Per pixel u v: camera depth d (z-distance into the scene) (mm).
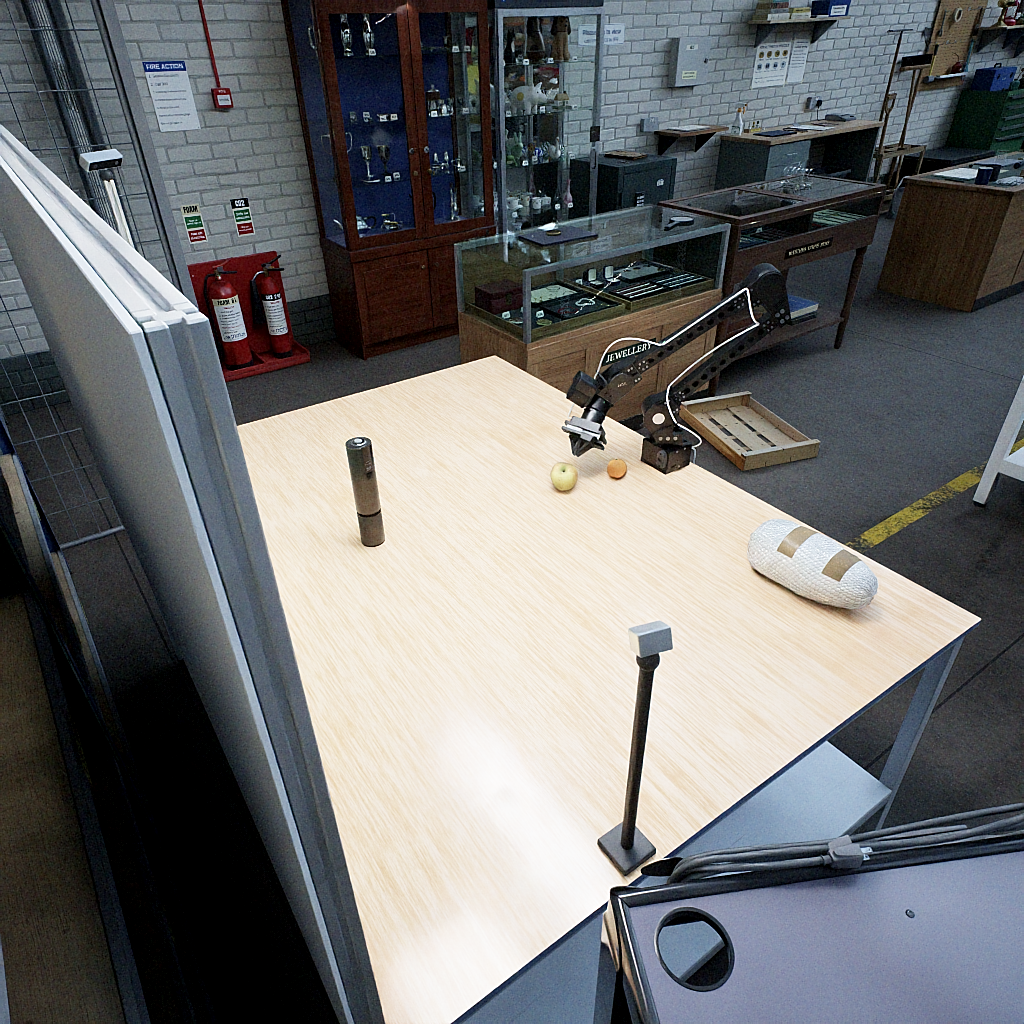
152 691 2302
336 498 1835
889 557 2798
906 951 641
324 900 622
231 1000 1577
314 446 2065
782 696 1275
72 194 613
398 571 1585
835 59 6467
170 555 646
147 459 499
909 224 5145
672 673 1323
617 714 1248
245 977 1613
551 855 1041
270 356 4524
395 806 1110
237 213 4164
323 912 629
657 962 634
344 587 1543
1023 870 700
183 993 1114
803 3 5962
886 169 7632
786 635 1400
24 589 1253
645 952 641
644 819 1085
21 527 2152
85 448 3640
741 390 4071
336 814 1101
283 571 1593
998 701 2212
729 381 4175
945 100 7694
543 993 1365
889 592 1500
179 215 4006
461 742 1205
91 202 3703
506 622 1443
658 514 1749
